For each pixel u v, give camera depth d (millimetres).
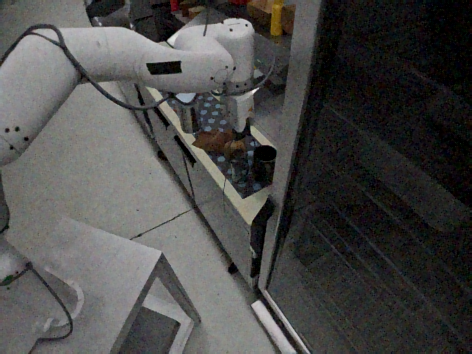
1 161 319
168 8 2007
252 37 495
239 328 1464
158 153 2173
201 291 1593
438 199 387
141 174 2165
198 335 1444
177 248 1766
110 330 639
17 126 308
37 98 307
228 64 454
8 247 469
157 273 778
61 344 614
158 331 1234
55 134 2508
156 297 1440
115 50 386
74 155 2320
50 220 1910
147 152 2318
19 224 1890
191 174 1434
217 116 1139
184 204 1978
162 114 1326
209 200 1325
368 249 653
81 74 336
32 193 2069
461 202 342
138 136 2447
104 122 2589
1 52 3908
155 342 1204
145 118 1962
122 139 2428
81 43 360
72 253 767
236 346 1407
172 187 2078
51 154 2339
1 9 5879
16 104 296
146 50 397
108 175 2166
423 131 577
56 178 2161
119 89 2943
